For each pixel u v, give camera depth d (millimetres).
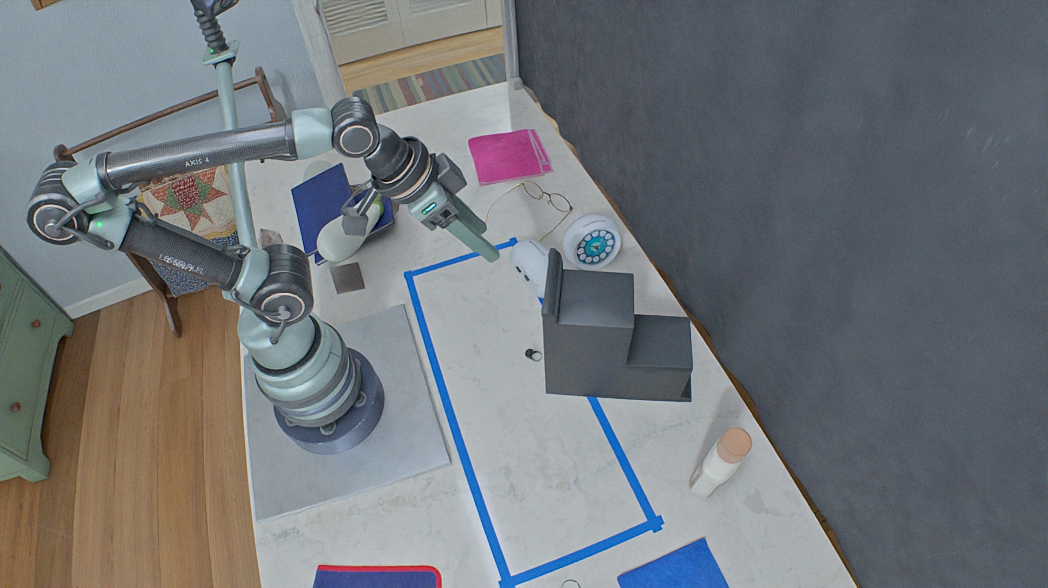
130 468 1482
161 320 1889
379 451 753
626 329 644
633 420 781
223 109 729
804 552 629
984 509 375
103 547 1300
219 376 1715
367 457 748
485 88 1410
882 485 528
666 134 787
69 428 1573
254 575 1281
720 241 746
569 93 1121
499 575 645
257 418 792
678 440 755
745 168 636
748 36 533
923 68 344
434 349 881
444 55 3113
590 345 684
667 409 789
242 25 1438
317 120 442
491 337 891
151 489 1438
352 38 3023
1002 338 341
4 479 1348
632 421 780
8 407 1348
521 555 662
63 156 1278
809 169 518
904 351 453
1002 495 353
